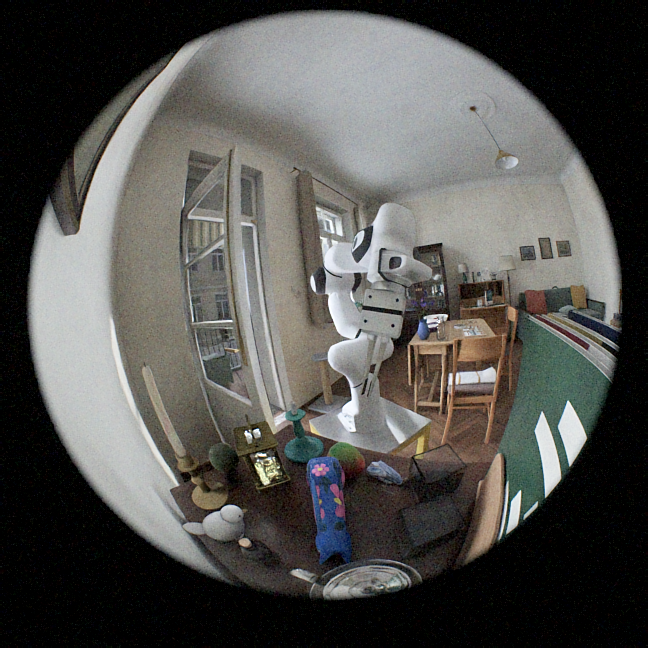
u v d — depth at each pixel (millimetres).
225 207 814
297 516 213
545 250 2047
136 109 141
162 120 793
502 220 2562
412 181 3083
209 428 1211
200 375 1249
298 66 765
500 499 76
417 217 3607
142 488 112
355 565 79
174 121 899
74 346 100
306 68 801
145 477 161
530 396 123
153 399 215
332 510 184
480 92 672
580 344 58
